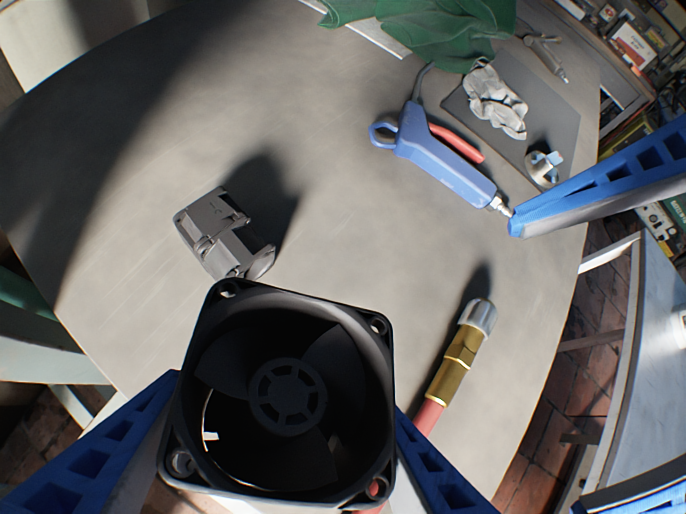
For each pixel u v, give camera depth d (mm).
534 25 605
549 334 260
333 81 307
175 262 204
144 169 222
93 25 318
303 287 221
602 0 1152
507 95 357
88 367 231
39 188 192
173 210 217
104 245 194
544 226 56
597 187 50
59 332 197
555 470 1065
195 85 264
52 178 198
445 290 248
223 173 237
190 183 227
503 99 359
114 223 201
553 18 1172
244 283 61
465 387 222
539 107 403
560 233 313
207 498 782
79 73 239
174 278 200
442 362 214
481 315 218
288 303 65
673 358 392
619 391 362
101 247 193
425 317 235
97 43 348
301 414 56
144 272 196
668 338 403
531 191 324
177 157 232
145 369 175
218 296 58
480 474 200
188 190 225
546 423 1139
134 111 238
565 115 423
